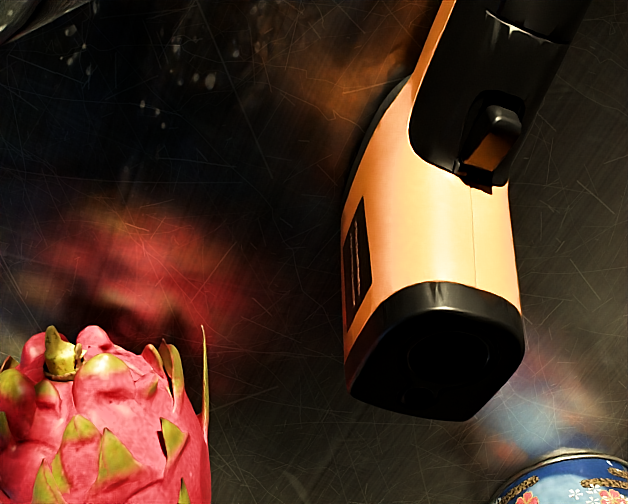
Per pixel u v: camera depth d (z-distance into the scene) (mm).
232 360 269
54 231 237
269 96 216
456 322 156
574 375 281
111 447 193
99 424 198
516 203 239
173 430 207
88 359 218
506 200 186
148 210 234
